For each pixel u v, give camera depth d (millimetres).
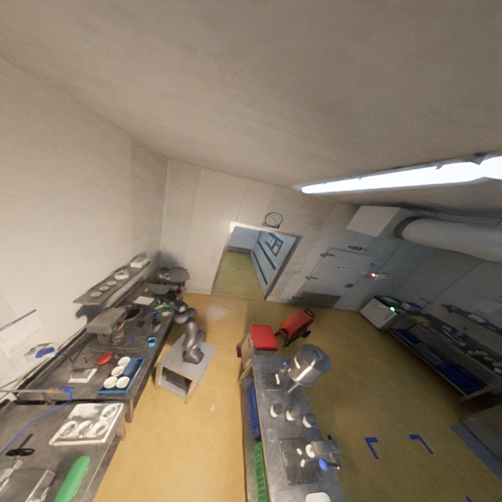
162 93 664
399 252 3498
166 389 1722
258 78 471
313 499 927
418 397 2367
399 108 464
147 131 1235
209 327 2771
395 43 309
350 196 2059
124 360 1336
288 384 1522
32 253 919
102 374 1259
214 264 3282
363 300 4252
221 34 367
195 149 1452
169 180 2422
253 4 298
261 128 773
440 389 2580
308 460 1071
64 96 857
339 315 4007
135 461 1304
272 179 2101
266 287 4244
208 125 875
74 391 1131
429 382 2664
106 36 444
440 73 345
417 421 2050
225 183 2505
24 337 1004
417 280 3814
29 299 973
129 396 1168
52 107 820
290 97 519
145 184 1875
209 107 690
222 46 396
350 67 376
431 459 1719
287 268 3486
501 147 531
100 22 405
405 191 1284
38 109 770
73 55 553
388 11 267
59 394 1100
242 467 1393
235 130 862
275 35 343
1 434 897
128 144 1422
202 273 3377
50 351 1080
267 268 4579
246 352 2228
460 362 2896
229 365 2217
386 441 1784
